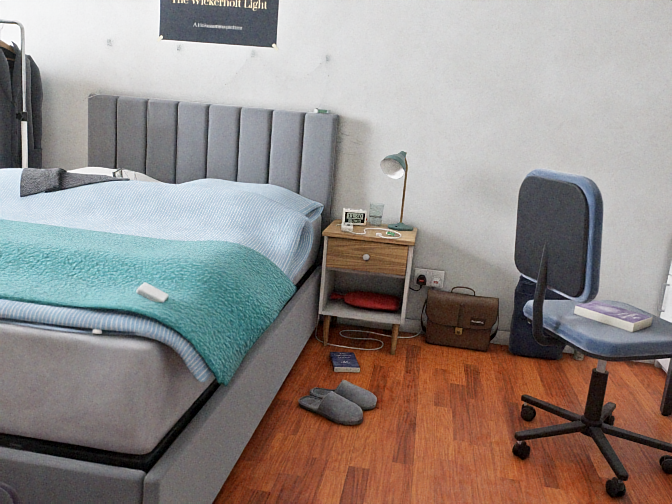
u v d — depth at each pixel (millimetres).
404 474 1955
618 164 2962
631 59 2866
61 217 2055
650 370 3019
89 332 1281
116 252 1620
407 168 2997
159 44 3169
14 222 1913
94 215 2082
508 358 3016
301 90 3110
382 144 3104
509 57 2941
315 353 2870
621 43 2860
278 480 1866
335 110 3105
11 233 1756
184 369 1426
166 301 1369
